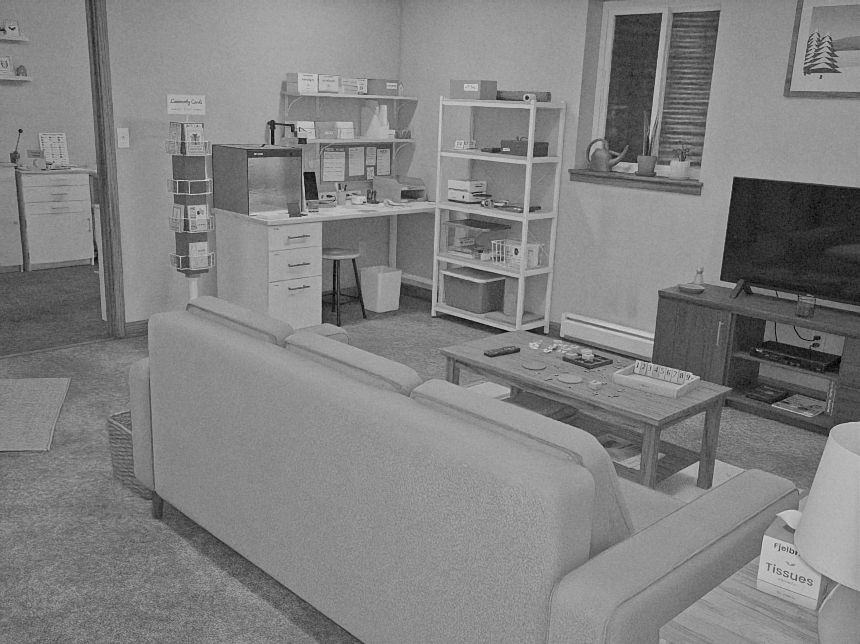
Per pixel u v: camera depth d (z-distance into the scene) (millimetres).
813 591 1664
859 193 4064
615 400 3224
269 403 2342
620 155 5205
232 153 5251
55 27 7091
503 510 1767
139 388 2904
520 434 1878
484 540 1821
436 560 1939
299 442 2270
